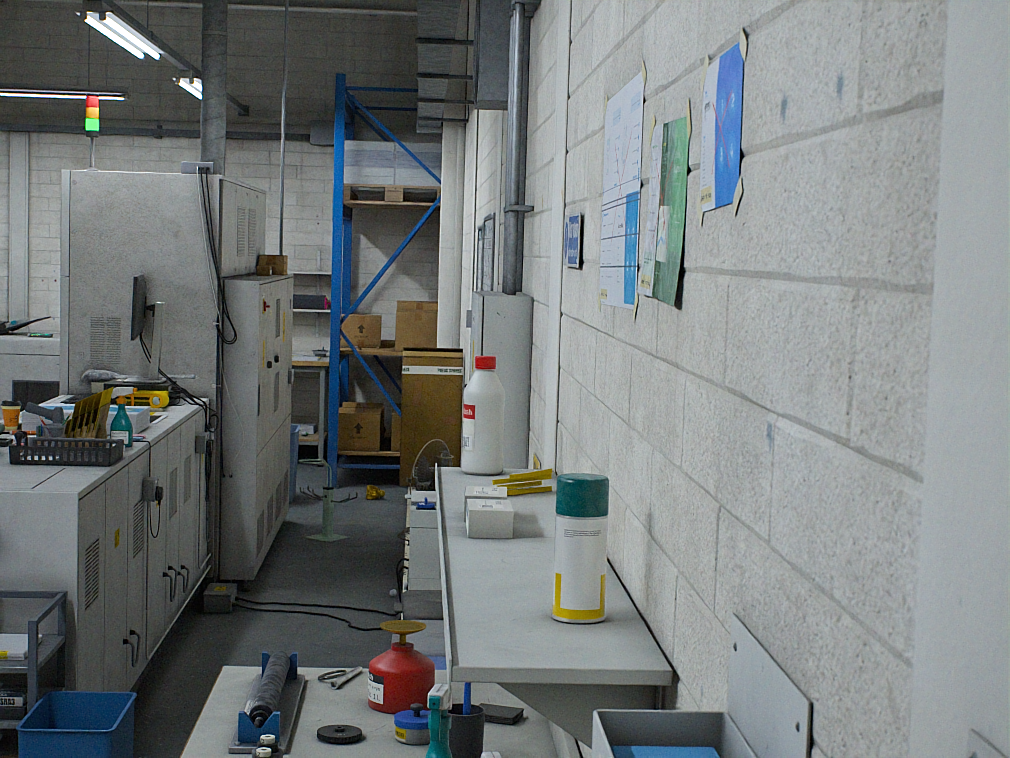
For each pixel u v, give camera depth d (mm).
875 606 1026
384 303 13639
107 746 4351
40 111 13358
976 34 851
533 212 4256
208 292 8031
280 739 2921
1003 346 799
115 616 5667
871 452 1043
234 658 6977
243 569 8257
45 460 5540
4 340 12419
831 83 1169
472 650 1826
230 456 8204
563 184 3333
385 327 13658
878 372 1032
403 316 11969
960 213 868
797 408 1248
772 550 1332
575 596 1967
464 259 10779
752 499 1407
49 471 5401
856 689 1064
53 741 4340
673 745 1468
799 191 1260
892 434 999
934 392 904
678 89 1875
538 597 2116
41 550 4999
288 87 13443
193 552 7640
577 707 1866
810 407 1206
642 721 1464
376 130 13378
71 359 8026
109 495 5497
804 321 1232
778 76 1347
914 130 969
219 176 7985
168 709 6191
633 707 1869
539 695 1863
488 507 2553
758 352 1395
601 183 2657
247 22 13380
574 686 1864
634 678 1766
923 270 946
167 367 8053
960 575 853
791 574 1256
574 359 3034
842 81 1139
